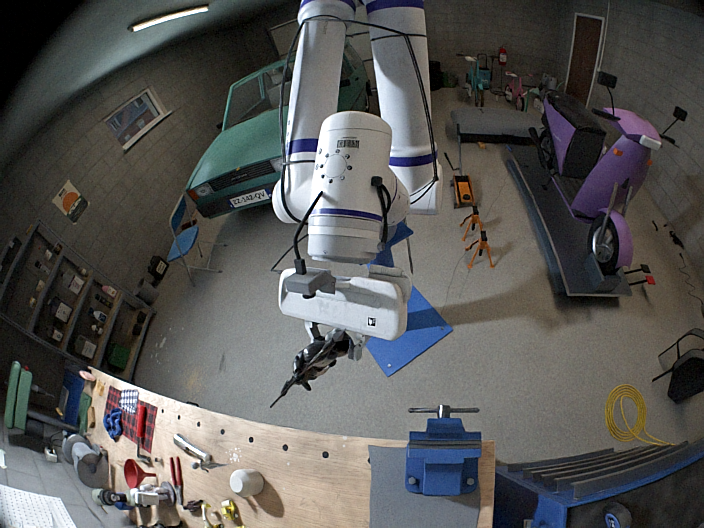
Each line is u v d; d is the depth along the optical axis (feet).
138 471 1.578
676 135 3.900
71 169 2.991
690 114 2.740
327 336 1.110
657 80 3.334
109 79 2.645
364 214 0.948
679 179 4.617
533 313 5.180
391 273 1.040
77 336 4.342
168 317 6.880
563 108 3.965
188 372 5.777
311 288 0.864
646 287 4.920
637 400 3.830
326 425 4.771
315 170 0.928
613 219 3.613
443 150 8.503
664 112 3.931
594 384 4.259
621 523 0.906
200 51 6.348
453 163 8.002
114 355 5.436
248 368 5.572
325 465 1.864
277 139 5.552
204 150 9.604
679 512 0.835
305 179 1.312
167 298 7.329
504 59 10.293
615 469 1.528
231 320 6.299
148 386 5.780
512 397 4.499
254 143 5.709
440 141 8.881
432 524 1.549
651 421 3.556
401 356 5.162
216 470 1.902
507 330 5.110
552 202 5.800
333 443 1.941
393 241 2.898
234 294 6.706
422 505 1.632
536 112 10.056
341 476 1.810
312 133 1.218
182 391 5.537
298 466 1.878
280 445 1.976
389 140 0.933
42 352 2.802
